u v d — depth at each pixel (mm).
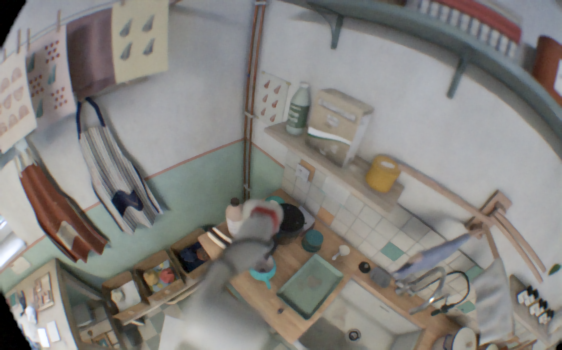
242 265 293
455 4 203
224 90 1005
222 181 1420
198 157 1128
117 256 896
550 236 216
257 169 1411
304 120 793
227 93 1033
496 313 222
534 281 255
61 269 446
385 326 840
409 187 679
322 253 956
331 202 1003
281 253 921
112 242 832
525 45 173
